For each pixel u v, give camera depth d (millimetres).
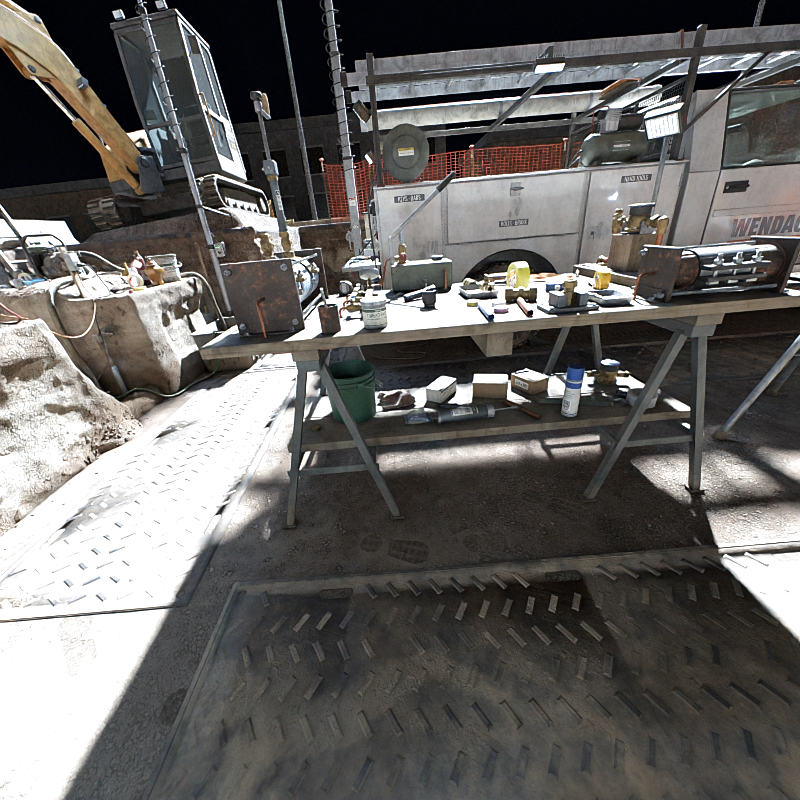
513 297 1324
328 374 1218
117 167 4806
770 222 2899
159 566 1407
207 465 2025
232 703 966
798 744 794
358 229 6397
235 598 1254
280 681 1006
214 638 1129
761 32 2518
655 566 1227
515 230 2838
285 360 3627
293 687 990
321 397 1923
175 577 1354
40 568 1441
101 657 1108
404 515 1539
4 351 1755
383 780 805
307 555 1404
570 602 1140
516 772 797
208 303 5378
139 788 827
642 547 1305
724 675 926
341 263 7960
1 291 2746
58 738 926
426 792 782
